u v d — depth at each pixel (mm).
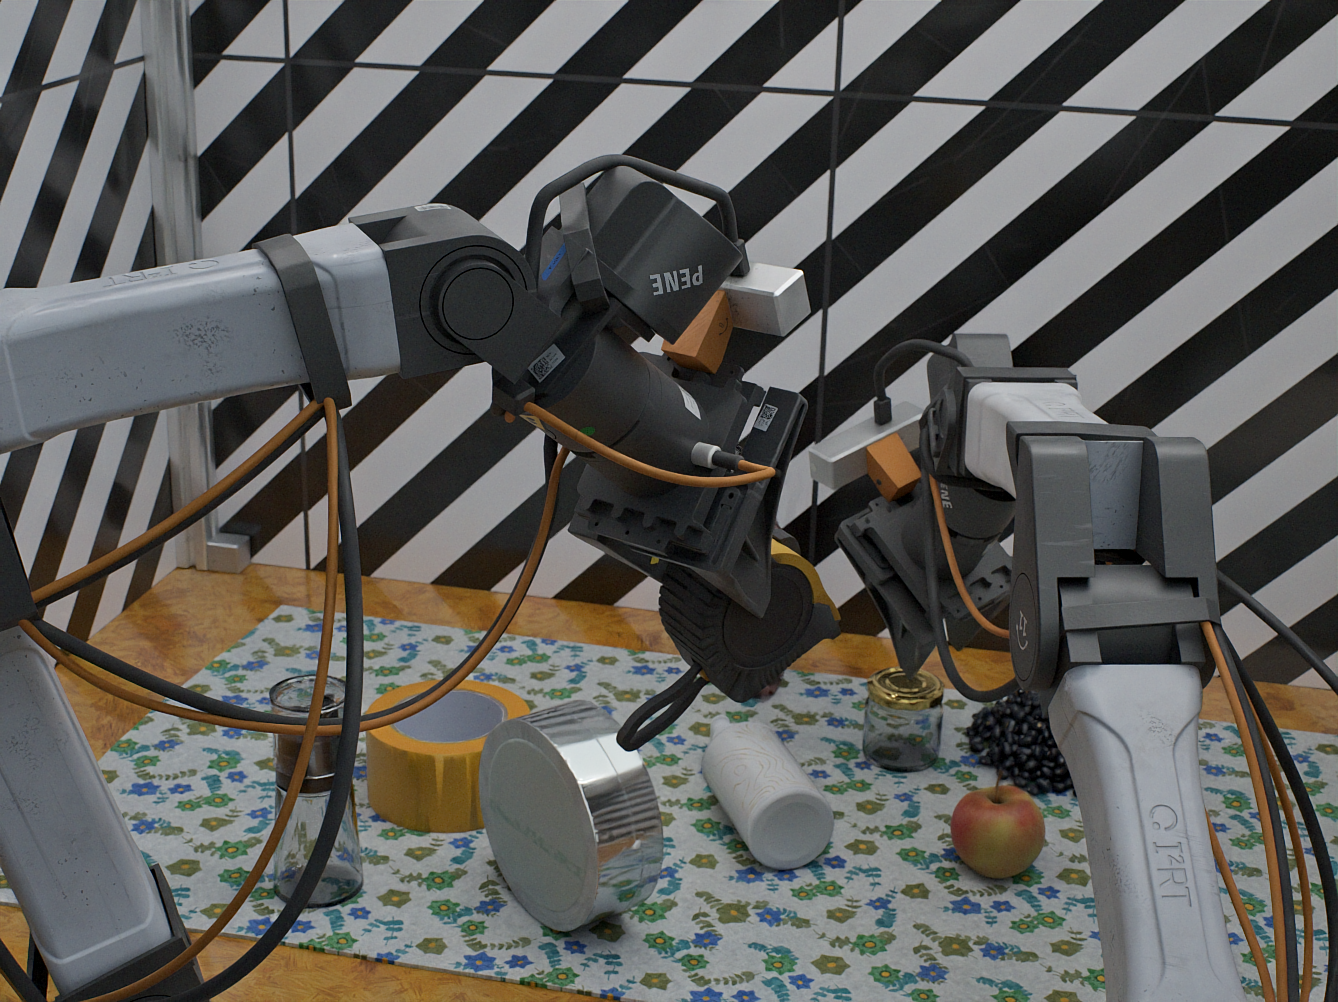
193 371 819
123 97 1566
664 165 1552
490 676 1554
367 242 839
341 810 756
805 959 1198
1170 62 1438
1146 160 1466
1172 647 952
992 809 1269
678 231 879
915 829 1346
